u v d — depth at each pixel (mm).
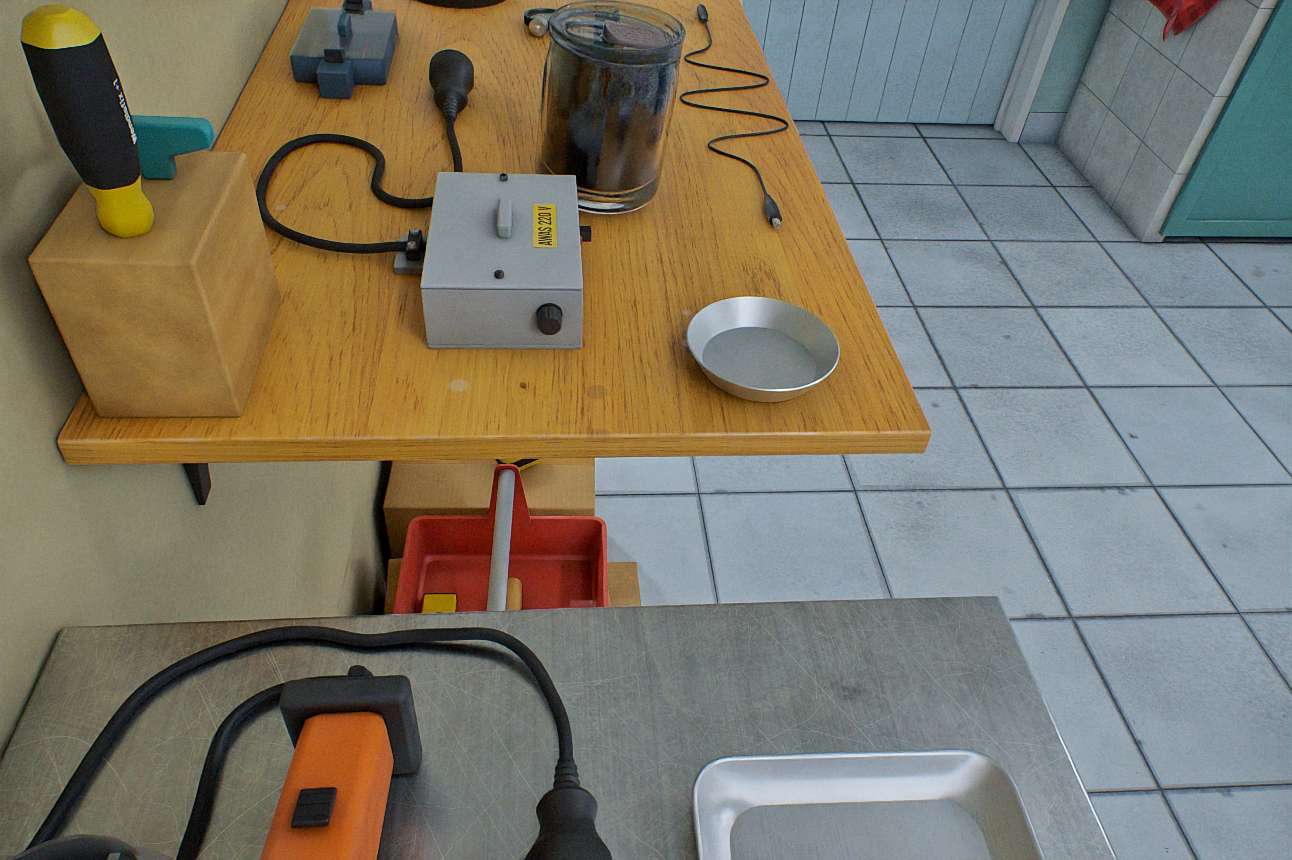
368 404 511
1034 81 2829
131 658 467
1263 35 2181
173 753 433
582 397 528
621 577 1379
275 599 858
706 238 662
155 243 440
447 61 766
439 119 767
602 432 508
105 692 453
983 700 484
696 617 508
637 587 1368
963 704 481
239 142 713
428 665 475
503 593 1035
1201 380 2118
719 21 976
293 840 333
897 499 1776
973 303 2282
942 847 423
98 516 523
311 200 660
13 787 418
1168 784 1390
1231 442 1968
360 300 579
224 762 432
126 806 415
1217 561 1720
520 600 1202
